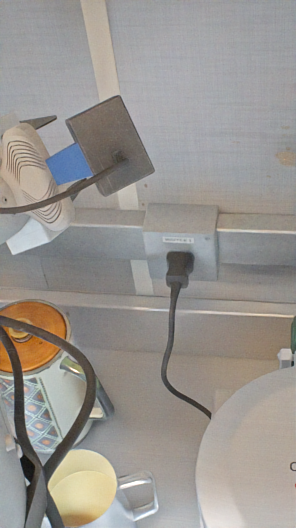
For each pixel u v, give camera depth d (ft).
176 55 2.577
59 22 2.549
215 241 3.008
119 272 3.455
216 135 2.802
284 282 3.342
